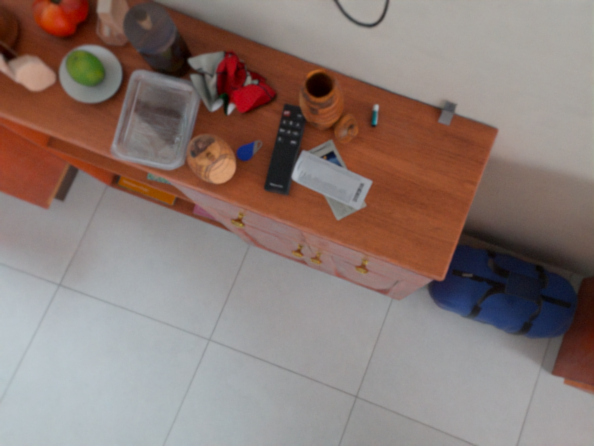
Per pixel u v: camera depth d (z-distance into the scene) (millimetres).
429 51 815
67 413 1733
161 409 1729
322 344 1751
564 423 1705
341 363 1741
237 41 993
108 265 1800
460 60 808
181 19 1000
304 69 984
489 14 690
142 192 1715
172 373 1745
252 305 1773
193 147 849
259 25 938
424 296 1769
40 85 971
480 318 1575
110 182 1731
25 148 1569
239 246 1803
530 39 707
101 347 1761
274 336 1757
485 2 672
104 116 975
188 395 1734
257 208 948
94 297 1786
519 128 943
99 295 1786
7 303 1787
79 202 1833
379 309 1765
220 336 1760
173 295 1782
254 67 986
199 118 973
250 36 990
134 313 1775
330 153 960
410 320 1758
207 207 1168
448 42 776
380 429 1709
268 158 961
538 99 834
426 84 911
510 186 1219
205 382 1739
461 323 1755
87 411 1733
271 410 1723
